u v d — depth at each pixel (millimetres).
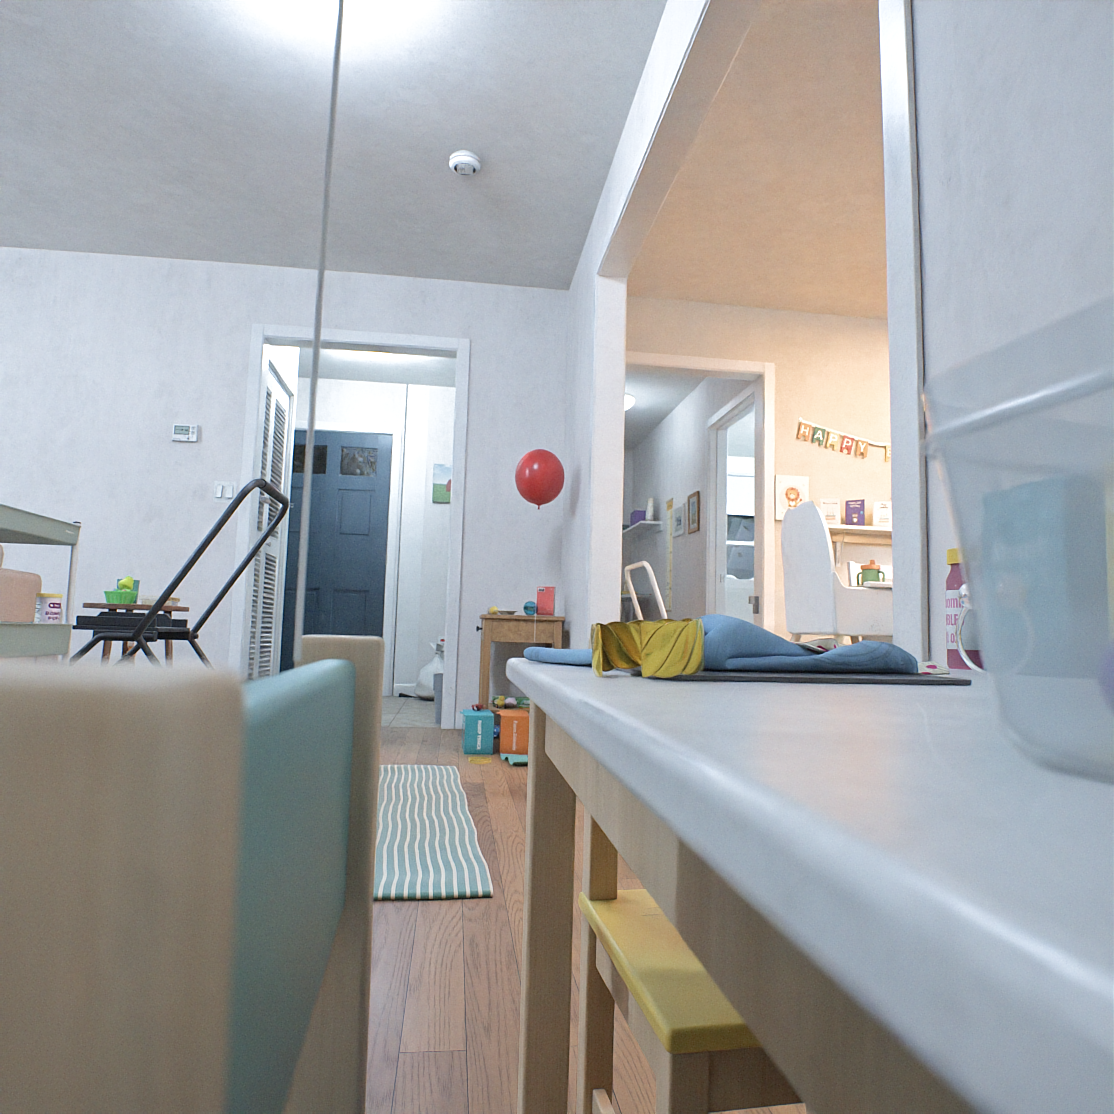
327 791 201
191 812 55
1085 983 57
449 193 3394
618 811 347
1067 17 716
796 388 4474
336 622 5871
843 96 2694
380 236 3787
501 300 4282
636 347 4364
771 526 4366
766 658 458
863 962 84
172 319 4031
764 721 219
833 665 463
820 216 3485
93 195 3452
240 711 68
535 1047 607
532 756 629
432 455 6079
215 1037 63
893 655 474
